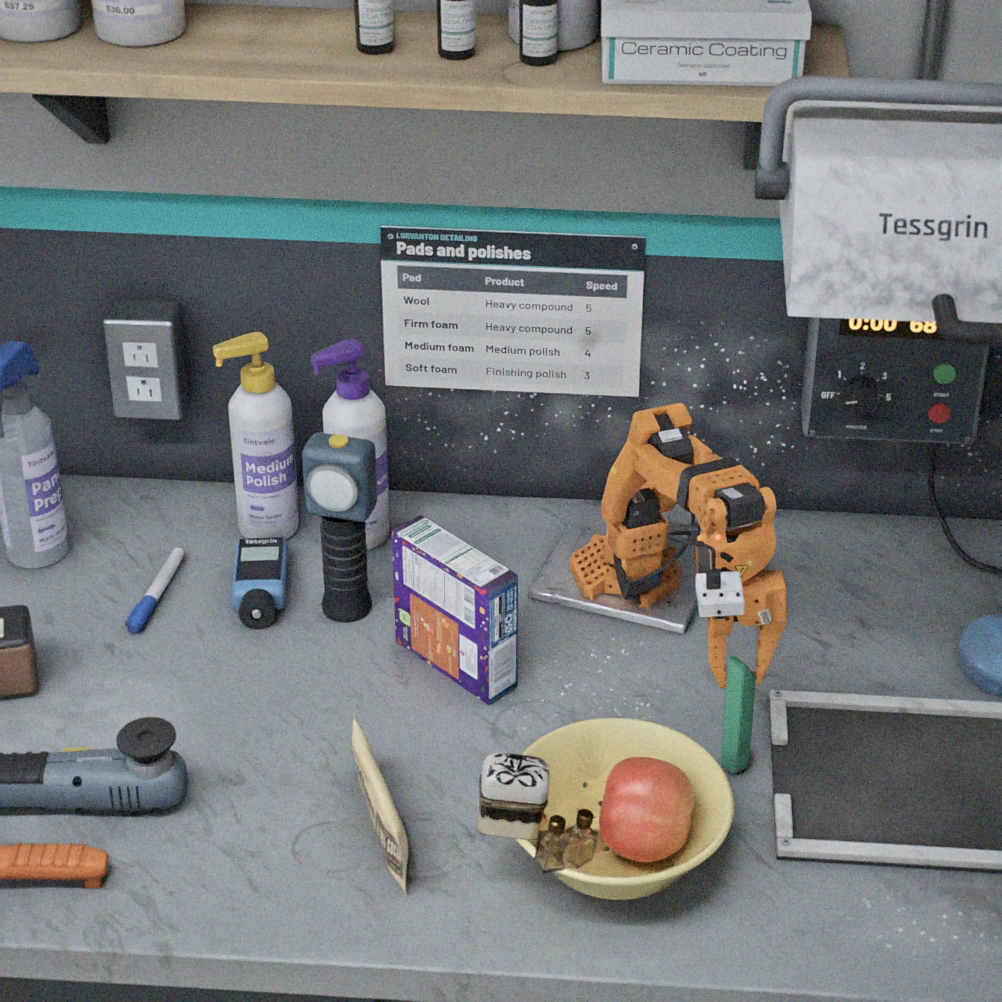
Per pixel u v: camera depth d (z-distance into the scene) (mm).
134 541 2038
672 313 1985
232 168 1934
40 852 1622
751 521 1651
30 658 1808
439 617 1833
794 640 1916
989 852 1665
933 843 1685
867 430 1972
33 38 1753
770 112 1417
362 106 1705
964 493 2075
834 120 1432
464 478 2108
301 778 1747
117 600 1956
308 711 1822
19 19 1743
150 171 1941
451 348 2021
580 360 2018
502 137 1897
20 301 2030
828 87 1404
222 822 1701
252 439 1966
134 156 1934
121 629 1918
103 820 1702
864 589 1984
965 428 1963
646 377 2027
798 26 1661
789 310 1395
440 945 1589
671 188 1913
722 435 2057
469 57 1739
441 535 1830
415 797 1728
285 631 1918
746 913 1621
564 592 1956
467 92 1691
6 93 1908
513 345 2014
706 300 1975
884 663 1888
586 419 2058
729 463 1695
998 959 1584
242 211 1958
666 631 1924
